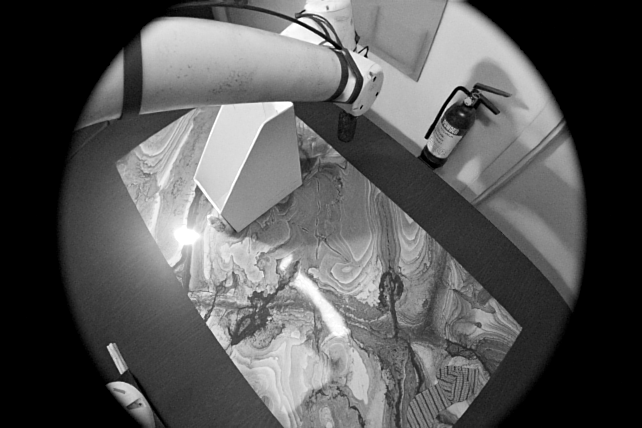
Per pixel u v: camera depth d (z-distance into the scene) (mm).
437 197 756
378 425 520
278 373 563
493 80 670
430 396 540
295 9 1130
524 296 638
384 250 686
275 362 573
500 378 555
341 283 649
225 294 632
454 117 751
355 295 638
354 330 605
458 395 528
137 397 482
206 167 606
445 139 831
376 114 1216
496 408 524
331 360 577
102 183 761
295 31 419
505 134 753
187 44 166
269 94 272
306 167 789
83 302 605
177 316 607
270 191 658
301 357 579
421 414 525
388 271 663
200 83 192
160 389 535
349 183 768
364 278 655
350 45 499
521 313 620
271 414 528
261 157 526
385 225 715
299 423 521
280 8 1206
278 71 254
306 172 781
